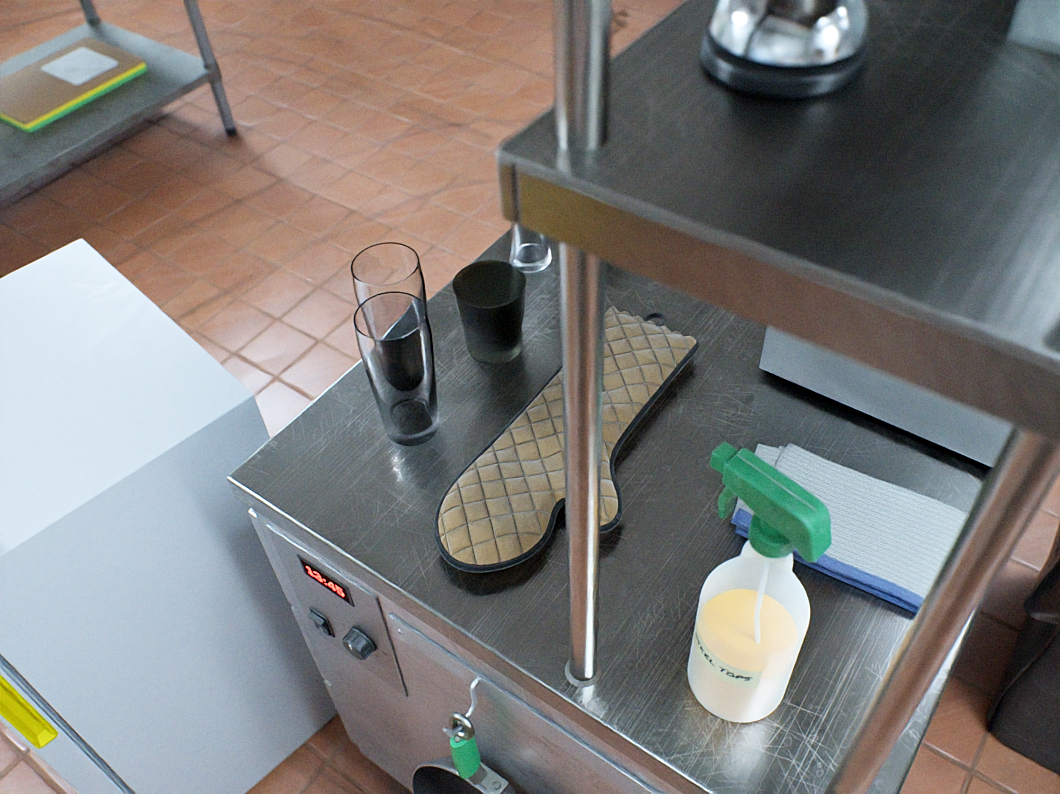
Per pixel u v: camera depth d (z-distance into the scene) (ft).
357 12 12.590
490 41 11.869
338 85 11.275
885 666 2.819
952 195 1.344
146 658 4.266
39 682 3.864
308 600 3.817
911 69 1.589
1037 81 1.545
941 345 1.206
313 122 10.729
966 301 1.191
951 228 1.293
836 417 3.497
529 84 11.091
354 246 9.123
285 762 5.686
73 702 4.070
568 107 1.418
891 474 3.306
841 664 2.829
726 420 3.510
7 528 3.486
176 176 10.085
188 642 4.422
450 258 8.924
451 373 3.740
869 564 3.001
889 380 3.283
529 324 3.916
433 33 12.079
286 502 3.336
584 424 1.947
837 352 1.318
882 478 3.296
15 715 3.912
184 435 3.763
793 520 2.093
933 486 3.263
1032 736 5.331
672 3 12.377
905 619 2.922
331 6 12.748
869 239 1.284
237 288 8.763
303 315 8.462
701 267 1.370
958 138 1.442
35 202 9.861
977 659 5.946
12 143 9.093
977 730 5.637
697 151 1.448
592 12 1.305
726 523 3.195
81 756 4.291
